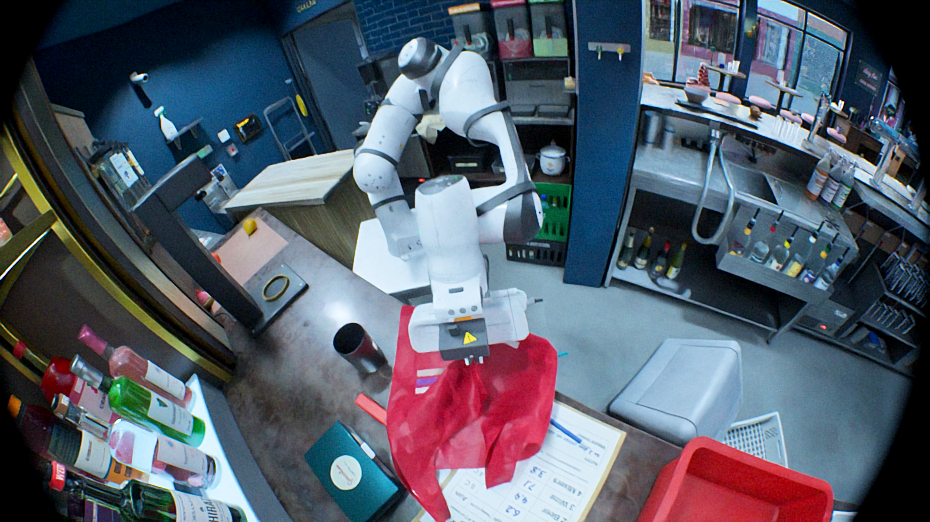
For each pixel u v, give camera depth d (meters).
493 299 0.444
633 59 0.780
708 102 1.132
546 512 0.318
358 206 1.816
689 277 1.466
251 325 0.680
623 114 0.952
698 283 1.419
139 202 0.366
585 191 1.286
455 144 2.447
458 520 0.332
